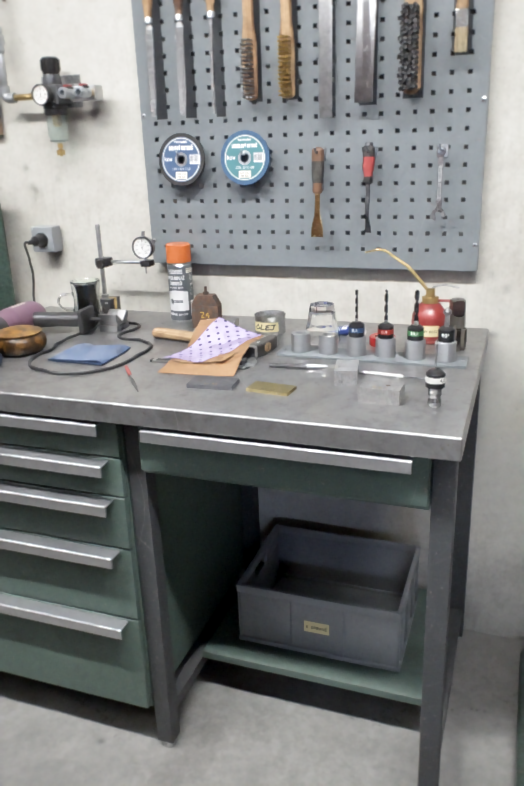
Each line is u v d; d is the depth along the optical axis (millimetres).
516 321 1707
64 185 1997
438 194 1608
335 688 1837
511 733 1681
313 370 1470
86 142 1931
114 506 1459
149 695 1624
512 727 1697
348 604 1660
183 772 1612
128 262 1906
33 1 1851
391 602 1916
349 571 1971
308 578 2021
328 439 1205
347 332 1694
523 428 1786
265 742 1683
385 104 1616
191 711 1781
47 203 2034
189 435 1303
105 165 1934
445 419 1200
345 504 2029
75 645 1636
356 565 1957
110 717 1773
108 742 1700
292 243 1797
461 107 1566
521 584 1927
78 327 1876
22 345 1620
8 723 1767
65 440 1445
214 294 1796
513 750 1635
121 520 1465
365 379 1320
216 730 1722
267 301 1906
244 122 1737
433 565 1279
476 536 1925
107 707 1804
